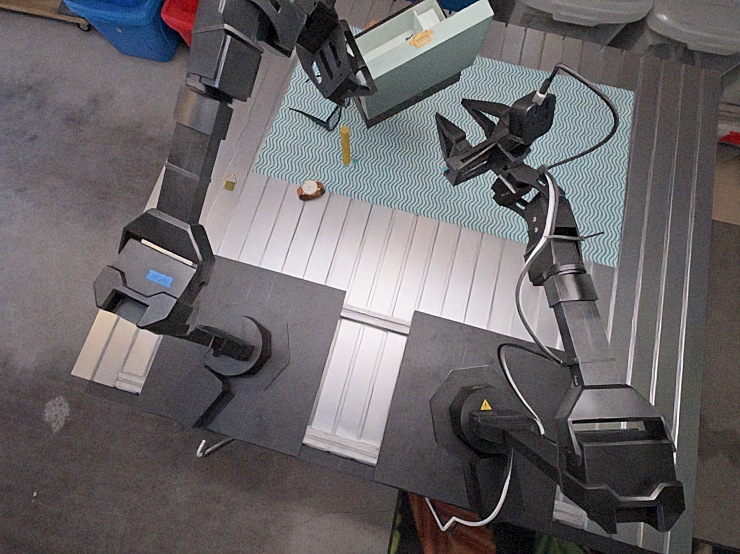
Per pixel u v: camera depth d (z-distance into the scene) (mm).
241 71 330
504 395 710
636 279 886
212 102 348
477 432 637
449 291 878
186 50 1971
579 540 761
